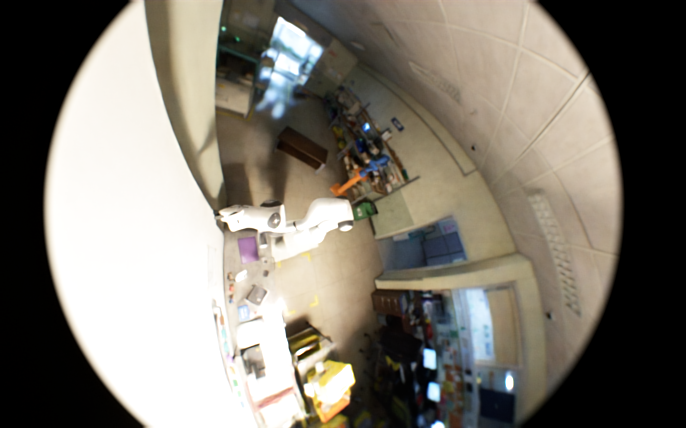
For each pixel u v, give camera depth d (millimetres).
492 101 515
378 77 3351
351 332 1803
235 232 832
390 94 3027
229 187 1639
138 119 67
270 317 718
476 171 1581
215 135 711
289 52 7206
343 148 3989
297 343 1056
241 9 1544
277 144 2267
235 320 577
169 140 145
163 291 130
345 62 4240
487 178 1356
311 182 2786
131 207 82
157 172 131
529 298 592
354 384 1281
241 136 2078
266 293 757
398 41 946
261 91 2803
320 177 3044
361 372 1466
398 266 3623
